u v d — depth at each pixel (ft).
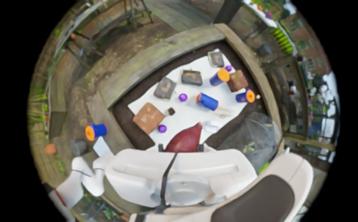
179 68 1.326
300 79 1.292
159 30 2.893
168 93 1.283
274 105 1.362
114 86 1.028
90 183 0.620
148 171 0.281
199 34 1.116
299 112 4.554
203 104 1.233
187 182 0.208
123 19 1.734
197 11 2.996
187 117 1.385
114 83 1.025
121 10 2.292
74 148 2.035
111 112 1.115
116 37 2.645
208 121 1.321
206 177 0.262
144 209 2.712
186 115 1.382
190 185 0.212
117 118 1.274
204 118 1.414
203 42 1.131
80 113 2.643
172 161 0.310
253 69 1.251
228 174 0.253
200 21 3.073
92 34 2.197
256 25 3.569
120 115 1.277
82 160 0.732
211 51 1.383
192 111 1.388
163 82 1.220
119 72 1.024
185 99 1.247
